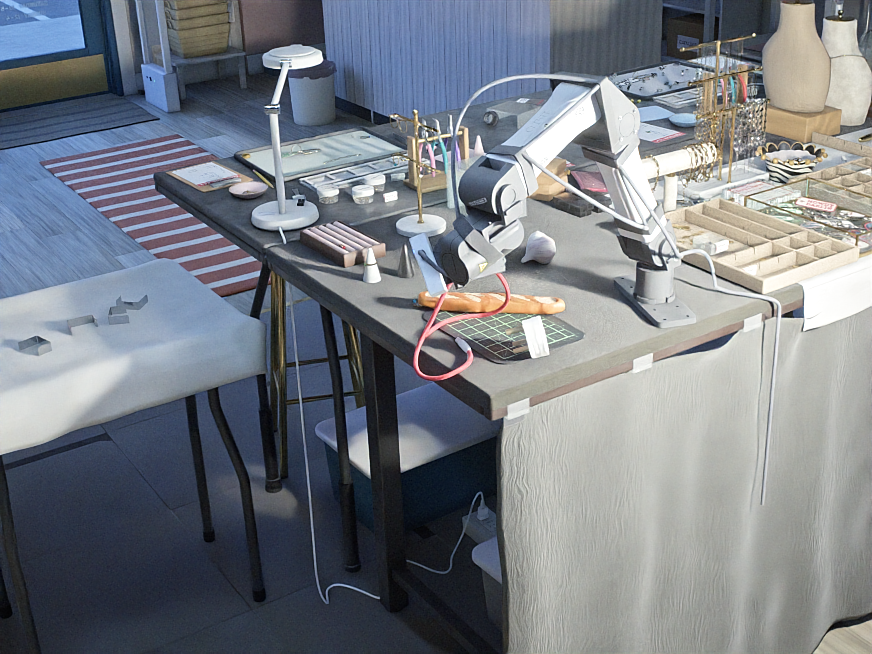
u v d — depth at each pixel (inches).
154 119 263.18
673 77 135.23
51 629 107.48
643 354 75.86
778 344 84.31
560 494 77.23
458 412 123.20
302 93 251.04
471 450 119.52
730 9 264.59
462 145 105.03
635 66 206.95
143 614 108.94
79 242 196.48
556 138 67.89
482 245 65.83
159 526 121.60
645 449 79.73
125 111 270.62
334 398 106.04
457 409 123.78
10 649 105.21
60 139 252.82
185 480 129.30
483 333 77.34
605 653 84.38
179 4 272.13
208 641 105.24
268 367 152.85
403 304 82.22
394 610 107.32
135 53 283.16
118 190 219.57
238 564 115.28
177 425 140.26
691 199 98.95
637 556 82.49
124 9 277.64
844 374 89.67
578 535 79.47
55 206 213.57
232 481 128.77
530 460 74.04
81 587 112.92
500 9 204.15
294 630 106.15
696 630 90.32
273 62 100.33
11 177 230.13
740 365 82.02
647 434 79.42
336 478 122.23
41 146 248.63
